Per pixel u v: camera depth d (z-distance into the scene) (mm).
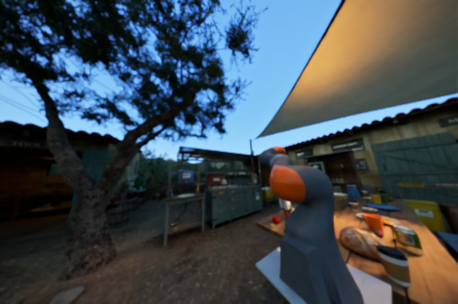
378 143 3333
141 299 949
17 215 3330
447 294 319
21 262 1478
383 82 1336
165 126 3229
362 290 322
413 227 689
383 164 3208
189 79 1374
